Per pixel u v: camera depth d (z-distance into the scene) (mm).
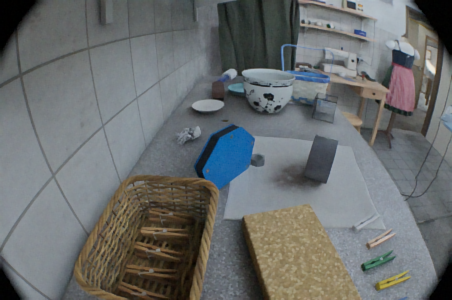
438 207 1366
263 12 1085
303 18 2064
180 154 538
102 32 305
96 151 351
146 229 315
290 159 514
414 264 240
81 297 223
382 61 2153
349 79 2006
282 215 331
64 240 254
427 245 1074
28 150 192
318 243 282
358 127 1859
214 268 291
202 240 244
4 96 139
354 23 1959
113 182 413
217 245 326
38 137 209
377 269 256
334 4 1873
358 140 594
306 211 335
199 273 208
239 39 1251
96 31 287
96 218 348
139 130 521
